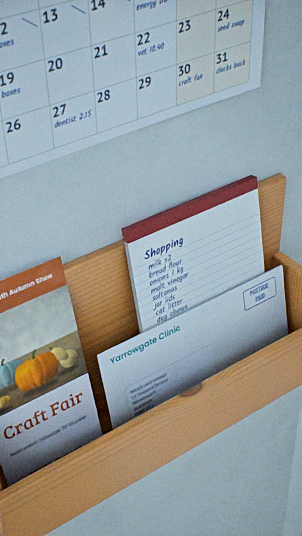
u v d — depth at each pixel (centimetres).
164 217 70.4
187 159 70.9
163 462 75.5
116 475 72.0
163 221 70.4
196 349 77.4
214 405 75.6
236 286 78.2
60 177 63.6
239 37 66.4
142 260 70.7
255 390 78.6
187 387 78.3
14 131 58.3
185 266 73.7
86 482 69.8
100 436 74.6
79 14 56.6
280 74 72.3
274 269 80.0
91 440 74.2
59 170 63.2
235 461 104.1
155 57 62.4
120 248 70.0
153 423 71.2
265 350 77.2
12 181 61.1
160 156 68.8
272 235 81.8
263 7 66.3
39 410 70.0
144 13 59.7
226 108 70.5
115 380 73.0
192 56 64.6
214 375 74.8
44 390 69.7
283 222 83.8
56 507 69.1
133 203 69.8
